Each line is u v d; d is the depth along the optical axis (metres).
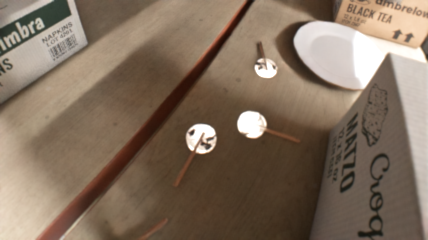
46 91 0.399
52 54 0.449
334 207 0.167
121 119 0.359
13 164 0.253
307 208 0.214
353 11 0.543
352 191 0.153
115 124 0.349
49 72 0.447
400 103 0.149
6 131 0.302
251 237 0.192
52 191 0.231
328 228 0.153
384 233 0.088
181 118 0.366
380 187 0.119
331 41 0.525
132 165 0.285
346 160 0.201
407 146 0.114
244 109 0.379
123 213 0.219
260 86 0.425
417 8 0.431
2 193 0.210
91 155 0.292
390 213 0.094
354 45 0.503
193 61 0.497
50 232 0.190
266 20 0.637
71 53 0.498
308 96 0.391
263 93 0.409
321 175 0.252
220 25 0.620
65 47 0.479
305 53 0.483
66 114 0.357
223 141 0.324
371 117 0.192
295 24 0.614
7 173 0.238
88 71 0.460
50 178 0.247
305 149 0.295
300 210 0.213
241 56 0.507
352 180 0.165
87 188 0.247
